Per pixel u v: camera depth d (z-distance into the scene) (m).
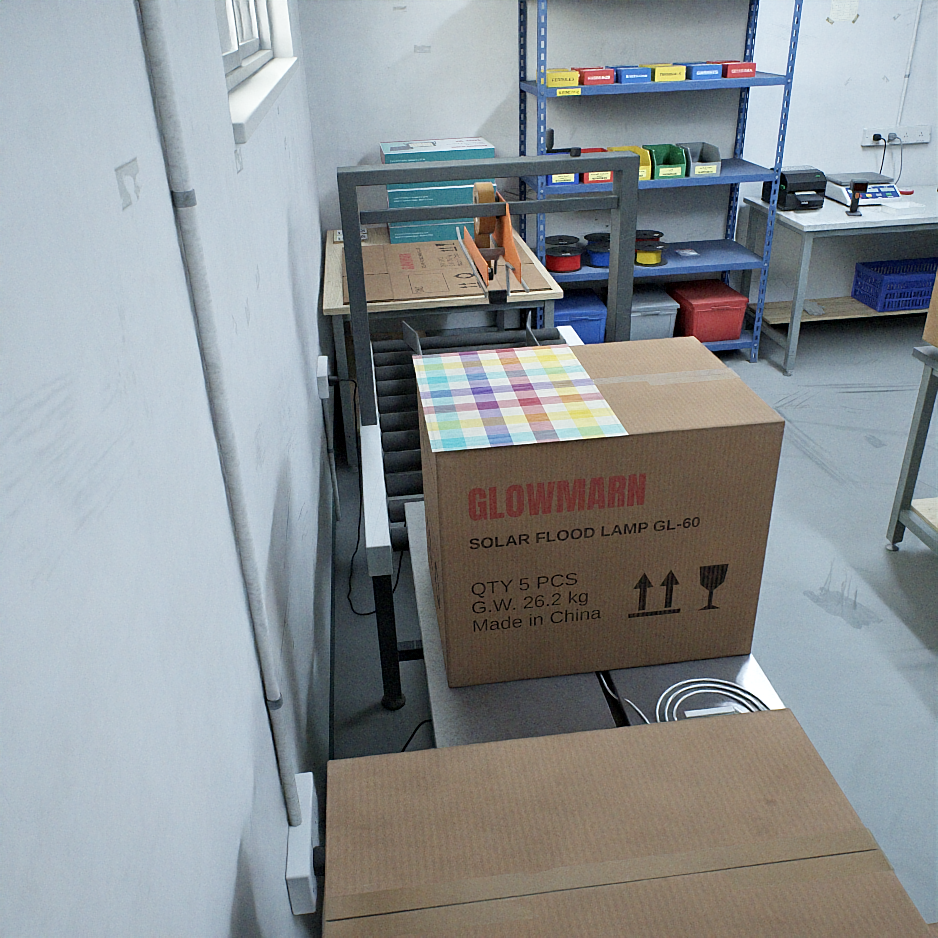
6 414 0.464
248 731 1.099
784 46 4.498
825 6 4.434
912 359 4.701
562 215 4.757
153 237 0.830
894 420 4.050
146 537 0.713
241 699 1.071
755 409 1.370
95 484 0.598
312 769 1.797
